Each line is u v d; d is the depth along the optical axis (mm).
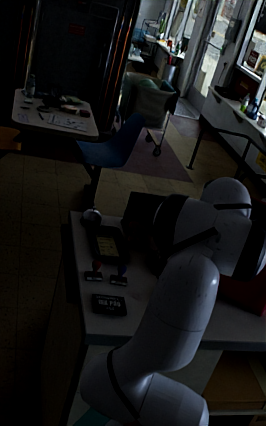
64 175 4194
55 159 4446
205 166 5417
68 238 1676
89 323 1283
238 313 1508
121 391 780
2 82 4650
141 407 788
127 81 4947
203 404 806
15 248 3042
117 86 4889
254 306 1519
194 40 7811
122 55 4573
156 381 813
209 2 7431
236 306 1539
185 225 778
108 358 816
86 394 811
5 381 2124
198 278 713
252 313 1528
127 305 1394
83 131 3147
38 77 4608
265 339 1426
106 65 4648
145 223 1816
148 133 5543
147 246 1682
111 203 3965
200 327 741
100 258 1541
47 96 3460
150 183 4556
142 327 774
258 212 1674
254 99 5344
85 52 4568
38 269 2917
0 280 2728
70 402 1545
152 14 9764
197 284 714
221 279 1531
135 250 1675
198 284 714
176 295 721
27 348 2334
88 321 1288
